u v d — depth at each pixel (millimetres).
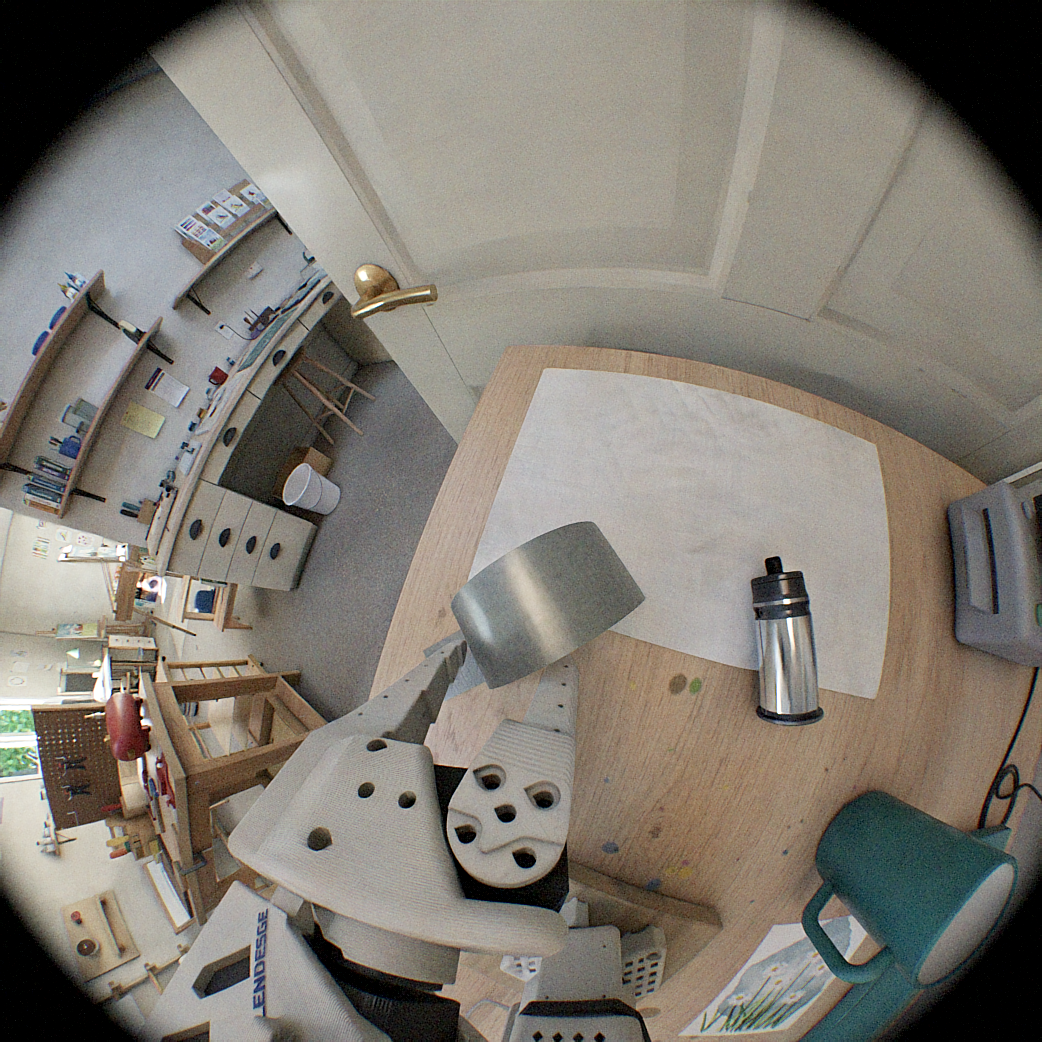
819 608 116
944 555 83
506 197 130
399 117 66
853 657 101
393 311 264
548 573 85
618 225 134
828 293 101
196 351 820
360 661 1186
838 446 131
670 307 186
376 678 181
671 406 174
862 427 127
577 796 129
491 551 181
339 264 197
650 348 238
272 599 1487
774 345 170
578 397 196
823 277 93
